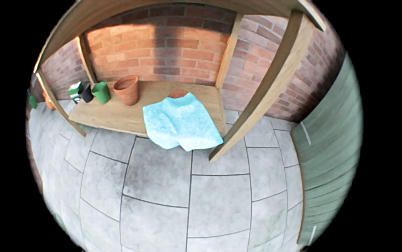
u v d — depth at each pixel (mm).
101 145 631
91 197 365
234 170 672
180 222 434
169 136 458
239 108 1000
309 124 639
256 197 548
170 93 590
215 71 701
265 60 552
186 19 400
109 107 516
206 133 492
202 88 701
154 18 378
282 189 566
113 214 359
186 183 594
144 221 397
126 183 523
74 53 357
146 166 621
